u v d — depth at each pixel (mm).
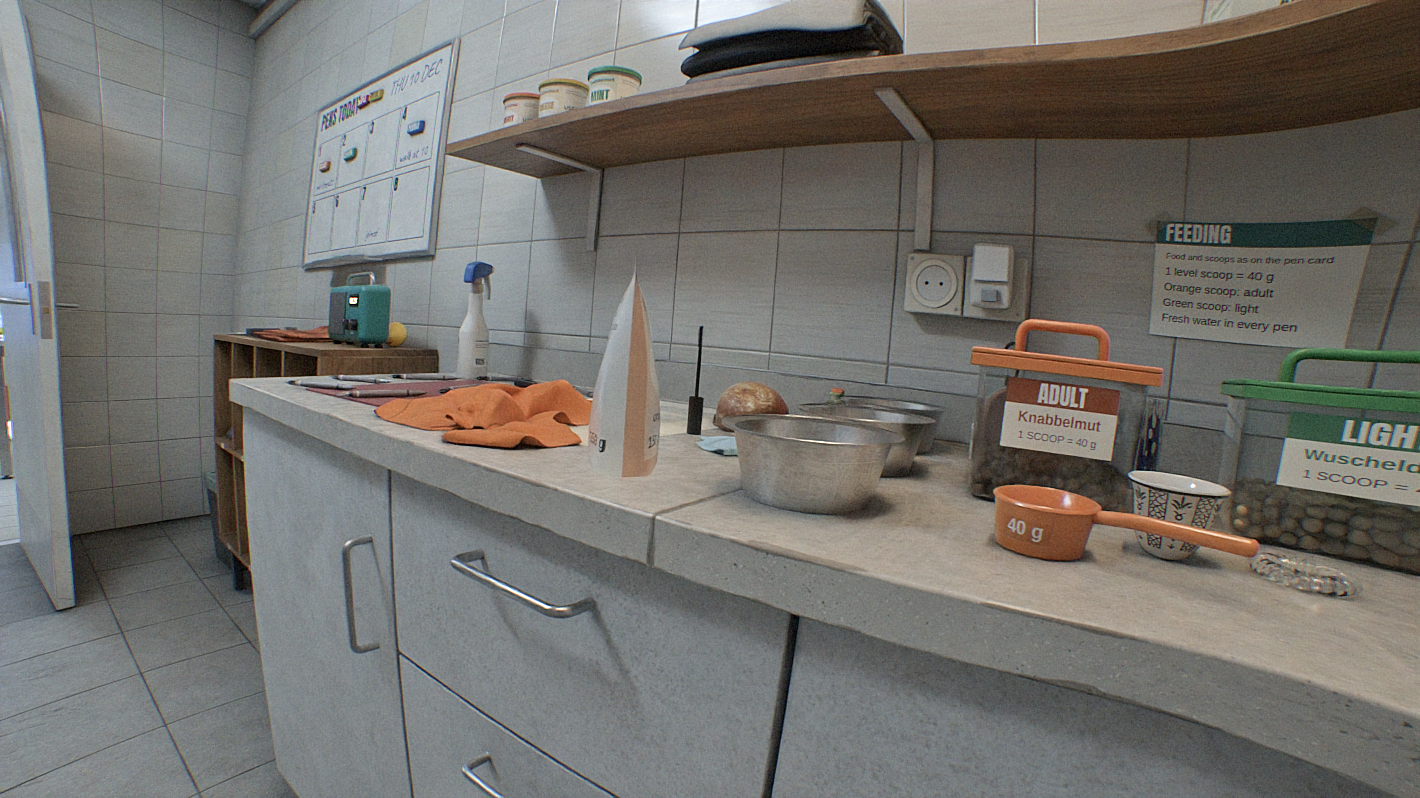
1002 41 771
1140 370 431
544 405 764
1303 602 294
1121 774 270
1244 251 625
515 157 1141
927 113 744
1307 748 216
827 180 951
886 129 831
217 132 2478
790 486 442
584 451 610
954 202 840
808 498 441
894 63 633
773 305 1020
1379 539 365
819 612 350
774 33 775
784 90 736
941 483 577
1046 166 759
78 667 1420
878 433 505
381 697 720
